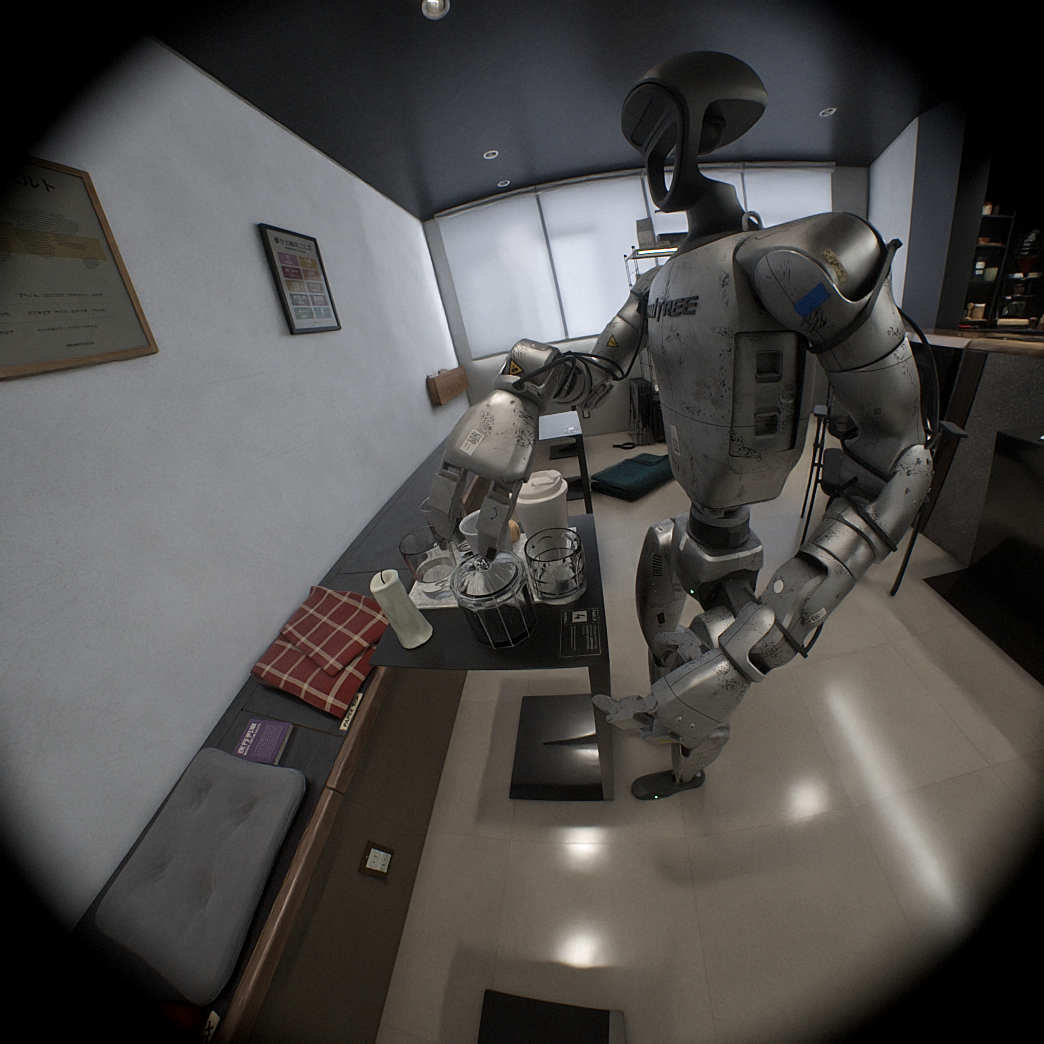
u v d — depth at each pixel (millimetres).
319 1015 258
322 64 627
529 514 519
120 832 337
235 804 411
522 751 901
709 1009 296
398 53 674
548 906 520
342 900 395
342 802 491
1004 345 614
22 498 310
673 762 605
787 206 1818
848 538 204
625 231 2204
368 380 1578
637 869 554
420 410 2165
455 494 330
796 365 242
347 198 1315
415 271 2190
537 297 2602
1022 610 629
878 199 1501
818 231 138
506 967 419
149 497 554
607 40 732
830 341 167
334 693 632
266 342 925
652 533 590
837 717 687
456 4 541
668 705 253
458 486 329
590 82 964
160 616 547
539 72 883
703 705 247
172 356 600
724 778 680
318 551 1152
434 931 492
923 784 453
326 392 1258
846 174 1585
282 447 1014
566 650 410
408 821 658
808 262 142
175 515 620
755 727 768
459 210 2201
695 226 253
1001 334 823
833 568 207
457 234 2347
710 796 653
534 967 414
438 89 893
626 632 1228
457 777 860
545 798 759
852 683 746
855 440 220
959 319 1245
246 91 612
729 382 258
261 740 559
